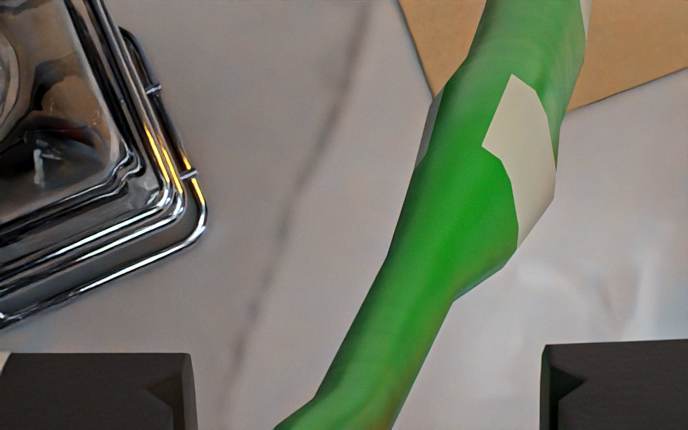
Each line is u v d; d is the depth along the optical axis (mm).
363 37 475
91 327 471
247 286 470
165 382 97
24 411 93
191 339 469
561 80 183
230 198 472
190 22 478
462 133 148
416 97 472
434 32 472
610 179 468
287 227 471
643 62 468
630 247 465
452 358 465
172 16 478
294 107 474
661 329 463
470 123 150
